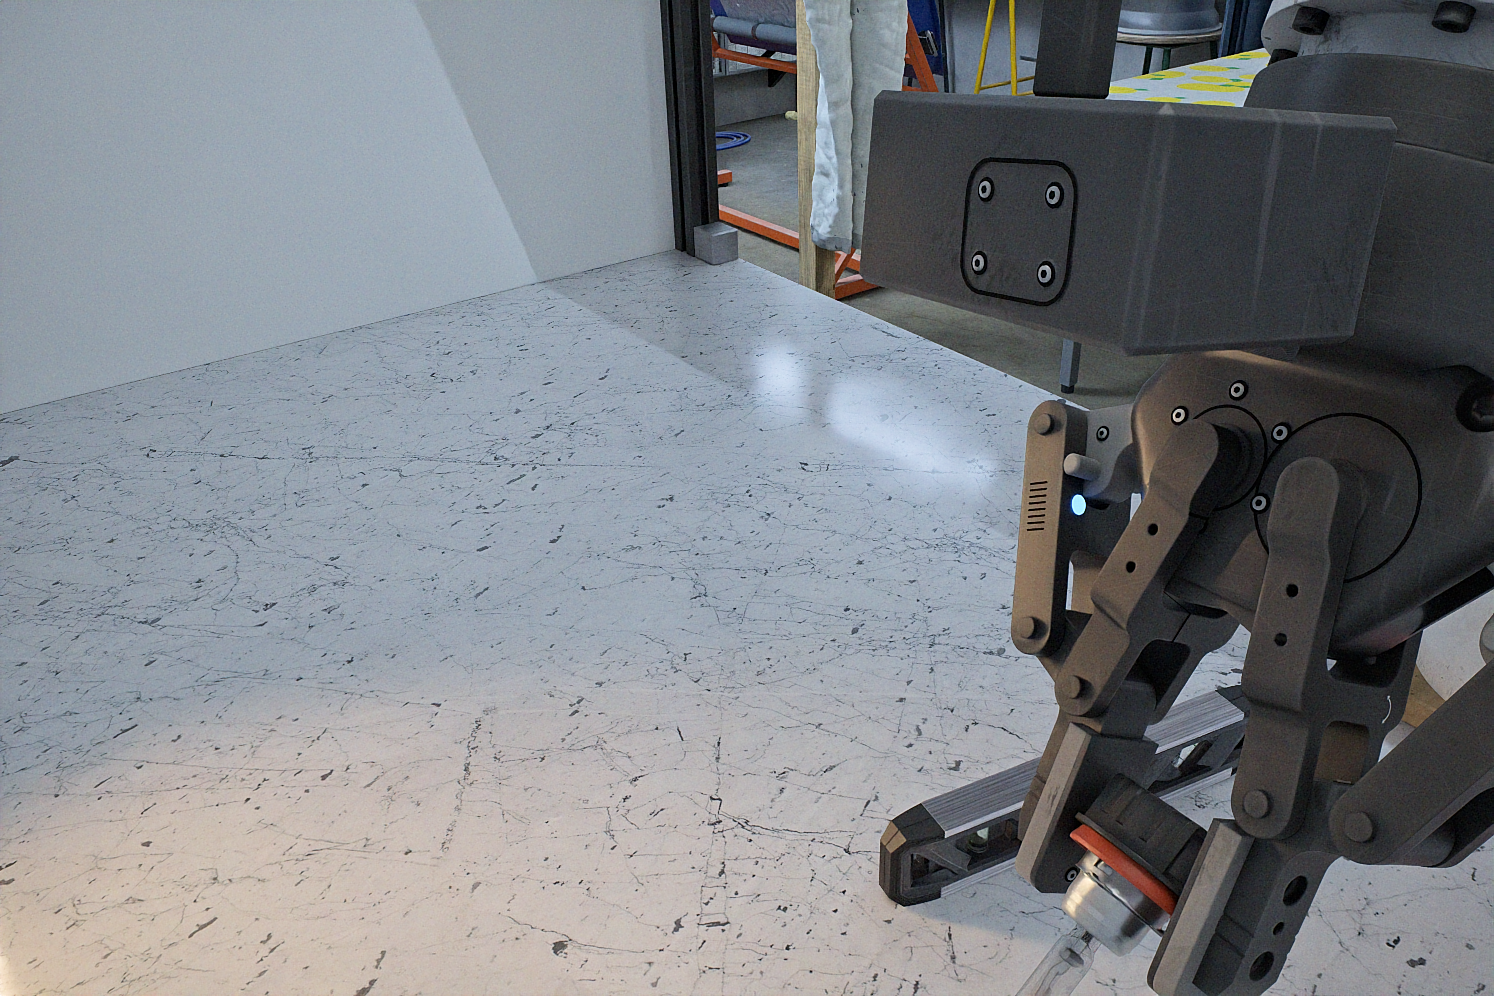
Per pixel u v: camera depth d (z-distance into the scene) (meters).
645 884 0.578
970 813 0.552
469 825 0.615
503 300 1.290
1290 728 0.216
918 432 0.986
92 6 0.996
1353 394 0.219
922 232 0.192
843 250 2.992
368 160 1.176
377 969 0.540
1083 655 0.258
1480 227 0.191
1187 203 0.153
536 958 0.542
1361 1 0.204
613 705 0.695
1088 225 0.160
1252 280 0.162
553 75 1.252
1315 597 0.211
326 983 0.534
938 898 0.564
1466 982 0.516
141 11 1.018
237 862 0.599
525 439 0.998
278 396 1.090
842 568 0.813
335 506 0.910
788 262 3.772
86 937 0.561
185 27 1.041
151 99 1.047
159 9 1.025
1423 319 0.194
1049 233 0.166
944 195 0.186
